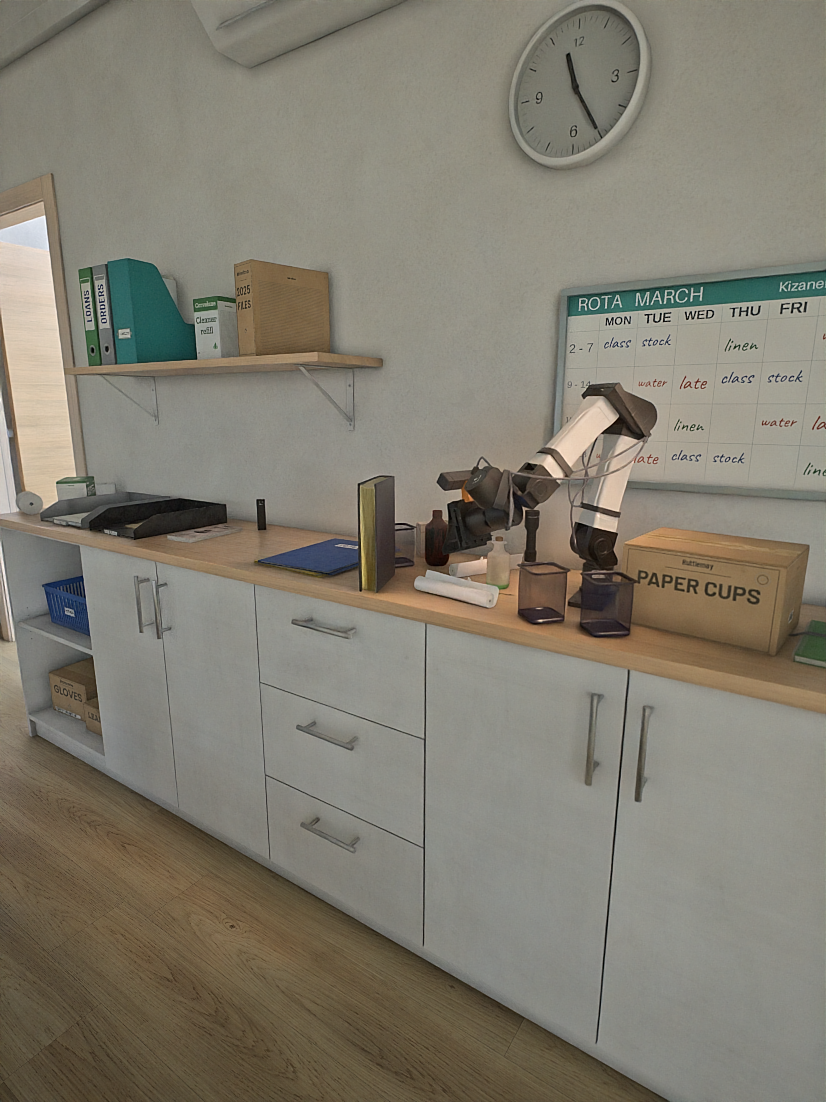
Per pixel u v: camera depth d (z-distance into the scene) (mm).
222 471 2236
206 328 1977
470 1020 1352
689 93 1236
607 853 1124
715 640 1058
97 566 1938
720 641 1053
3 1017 1359
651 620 1125
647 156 1297
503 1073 1245
